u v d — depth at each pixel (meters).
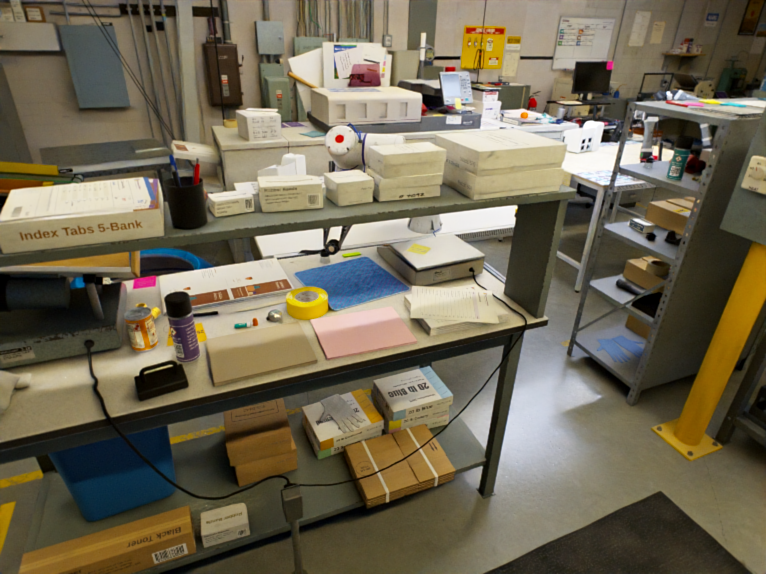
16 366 1.331
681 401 2.620
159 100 4.976
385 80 4.525
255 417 1.849
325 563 1.784
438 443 1.978
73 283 2.959
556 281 3.838
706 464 2.239
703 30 7.291
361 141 1.504
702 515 2.001
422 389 2.112
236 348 1.407
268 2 4.942
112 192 1.086
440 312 1.578
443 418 2.121
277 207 1.186
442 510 1.992
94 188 1.108
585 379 2.765
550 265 1.528
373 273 1.877
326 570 1.761
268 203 1.175
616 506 2.029
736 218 1.918
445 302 1.636
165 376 1.266
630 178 3.422
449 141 1.359
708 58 7.571
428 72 5.760
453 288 1.726
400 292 1.749
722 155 1.961
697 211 2.071
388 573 1.757
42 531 1.654
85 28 4.432
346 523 1.930
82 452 1.531
